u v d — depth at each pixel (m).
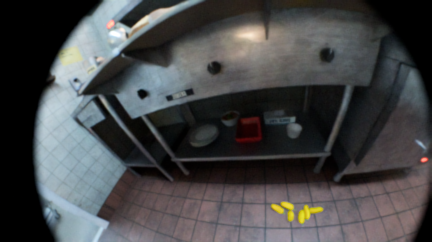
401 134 0.276
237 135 0.822
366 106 0.356
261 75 0.376
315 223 0.563
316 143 0.690
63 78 0.432
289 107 1.047
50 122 0.395
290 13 0.224
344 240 0.447
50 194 0.368
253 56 0.335
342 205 0.578
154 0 0.392
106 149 0.874
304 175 0.797
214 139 0.905
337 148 0.619
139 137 1.263
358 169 0.526
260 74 0.374
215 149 0.855
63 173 0.490
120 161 0.957
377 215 0.452
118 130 1.000
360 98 0.383
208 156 0.818
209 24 0.275
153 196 0.937
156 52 0.320
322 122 0.791
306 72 0.339
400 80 0.181
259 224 0.643
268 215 0.669
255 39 0.296
